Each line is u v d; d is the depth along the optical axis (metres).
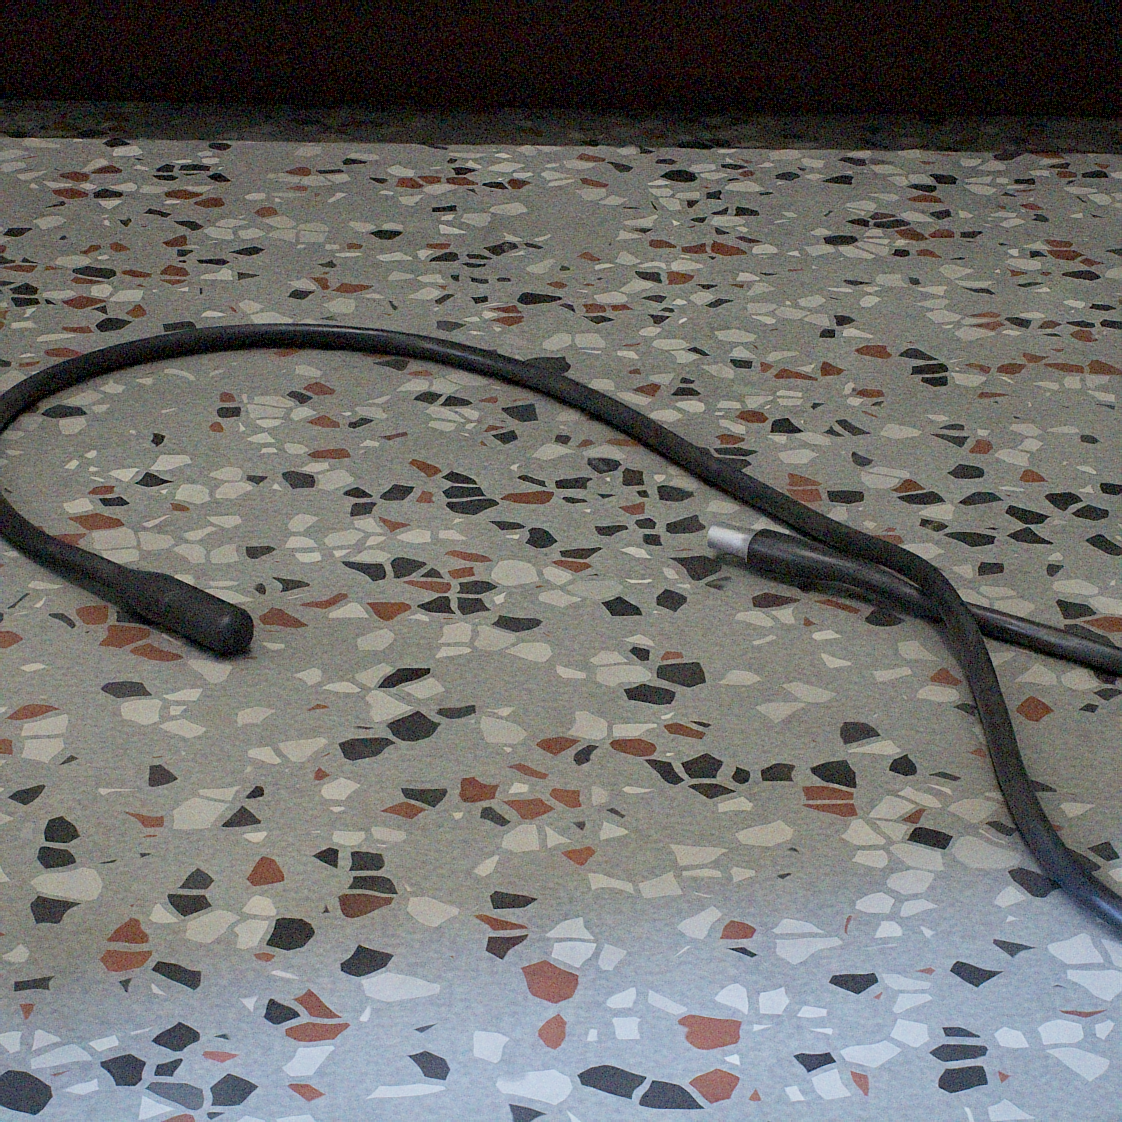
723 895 0.719
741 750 0.783
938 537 0.905
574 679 0.815
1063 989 0.688
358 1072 0.649
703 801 0.759
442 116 1.260
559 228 1.140
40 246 1.101
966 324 1.066
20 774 0.758
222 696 0.799
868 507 0.923
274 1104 0.638
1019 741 0.793
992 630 0.844
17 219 1.127
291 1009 0.669
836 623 0.851
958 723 0.801
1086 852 0.743
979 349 1.045
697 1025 0.670
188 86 1.260
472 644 0.831
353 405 0.979
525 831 0.742
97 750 0.771
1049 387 1.016
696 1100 0.645
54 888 0.711
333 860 0.727
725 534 0.879
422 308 1.060
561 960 0.691
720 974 0.689
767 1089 0.649
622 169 1.206
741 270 1.107
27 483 0.915
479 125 1.251
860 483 0.939
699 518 0.911
